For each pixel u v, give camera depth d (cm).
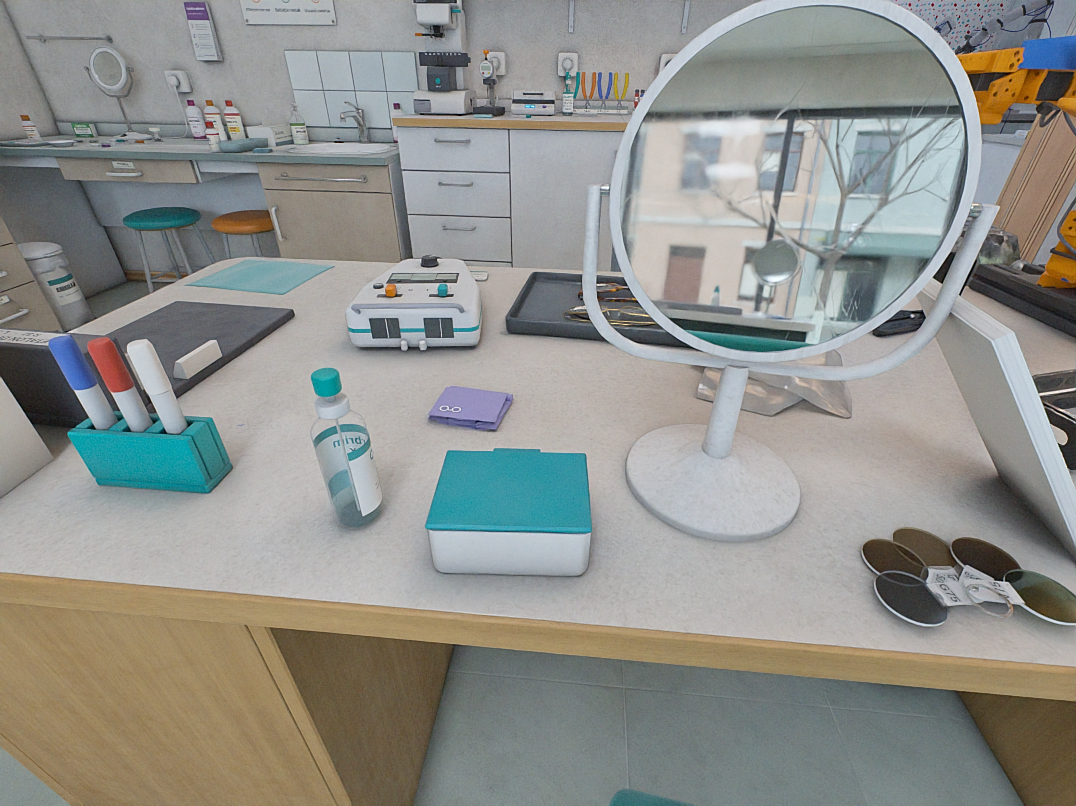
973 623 31.4
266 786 57.7
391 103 236.3
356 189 208.4
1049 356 62.9
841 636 30.5
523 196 203.3
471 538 31.9
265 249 281.3
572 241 211.1
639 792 47.1
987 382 32.3
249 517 38.1
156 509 38.7
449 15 188.7
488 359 60.3
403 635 32.8
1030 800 84.0
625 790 47.2
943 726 95.6
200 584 33.1
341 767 55.4
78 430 38.3
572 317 69.6
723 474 39.5
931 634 30.7
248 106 243.3
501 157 196.3
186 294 77.0
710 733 94.1
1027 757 85.0
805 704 98.7
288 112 243.2
